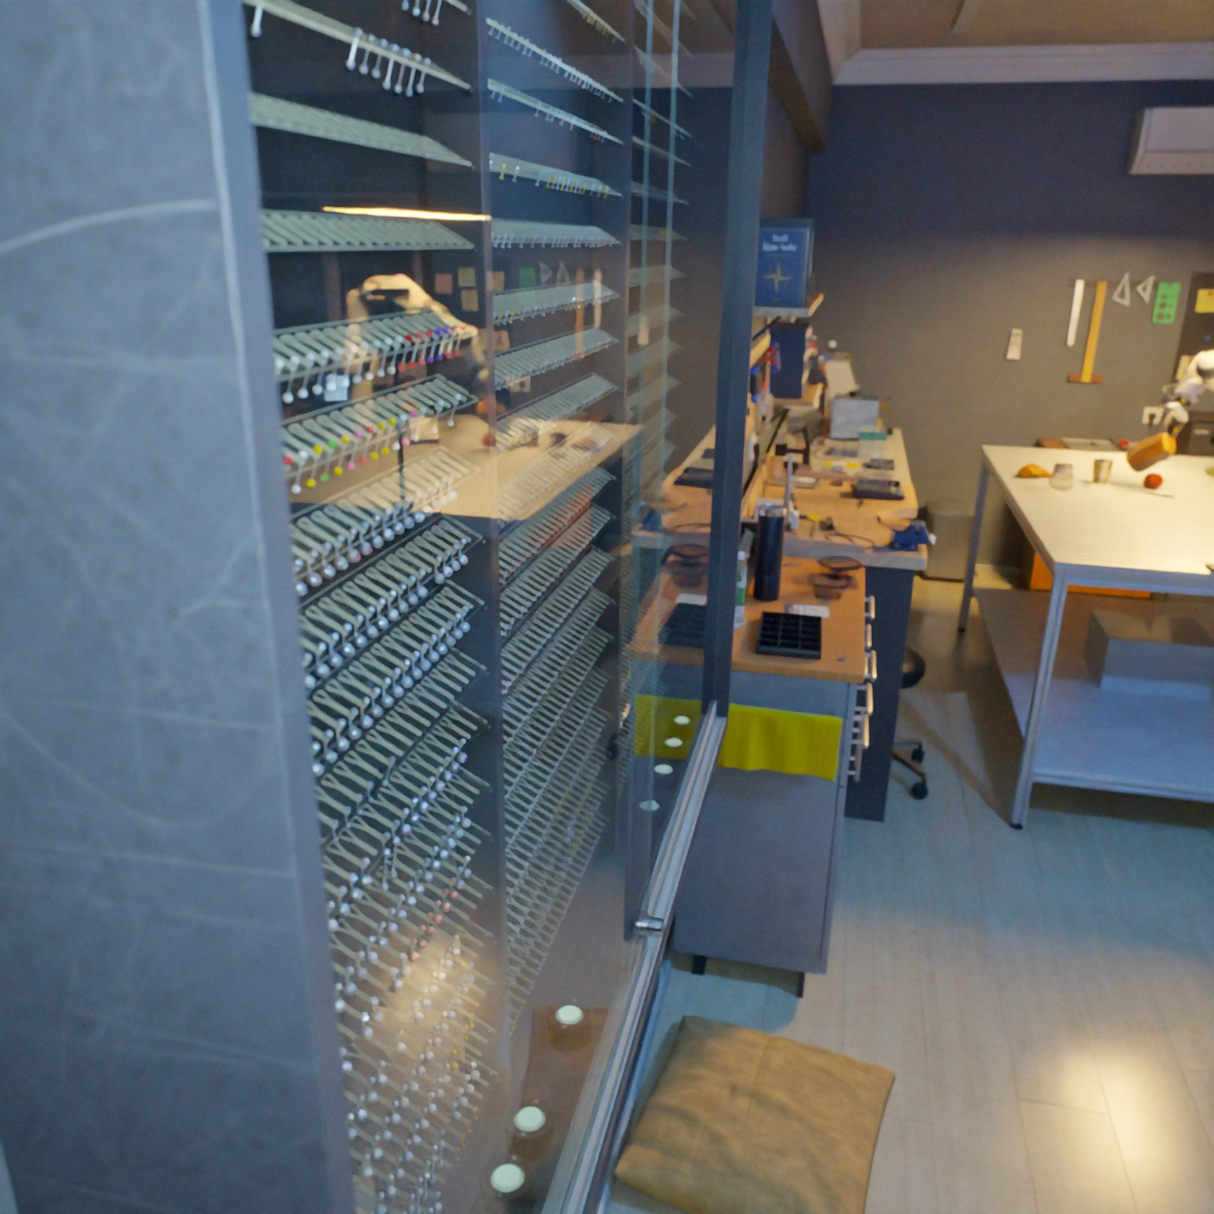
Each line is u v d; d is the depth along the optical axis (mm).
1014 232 5316
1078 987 2595
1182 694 3728
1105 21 4360
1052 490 3853
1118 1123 2193
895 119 5271
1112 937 2785
